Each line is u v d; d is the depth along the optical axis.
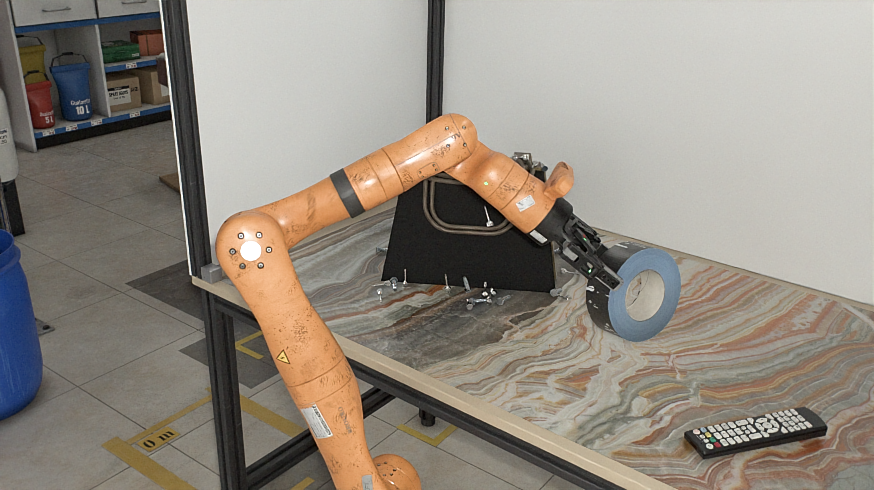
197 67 1.454
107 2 4.715
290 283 1.078
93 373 2.556
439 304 1.478
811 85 1.465
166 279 3.175
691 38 1.573
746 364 1.312
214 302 1.565
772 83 1.505
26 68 4.722
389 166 1.108
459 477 2.139
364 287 1.535
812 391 1.244
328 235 1.762
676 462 1.081
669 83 1.628
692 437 1.110
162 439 2.257
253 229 1.053
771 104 1.518
